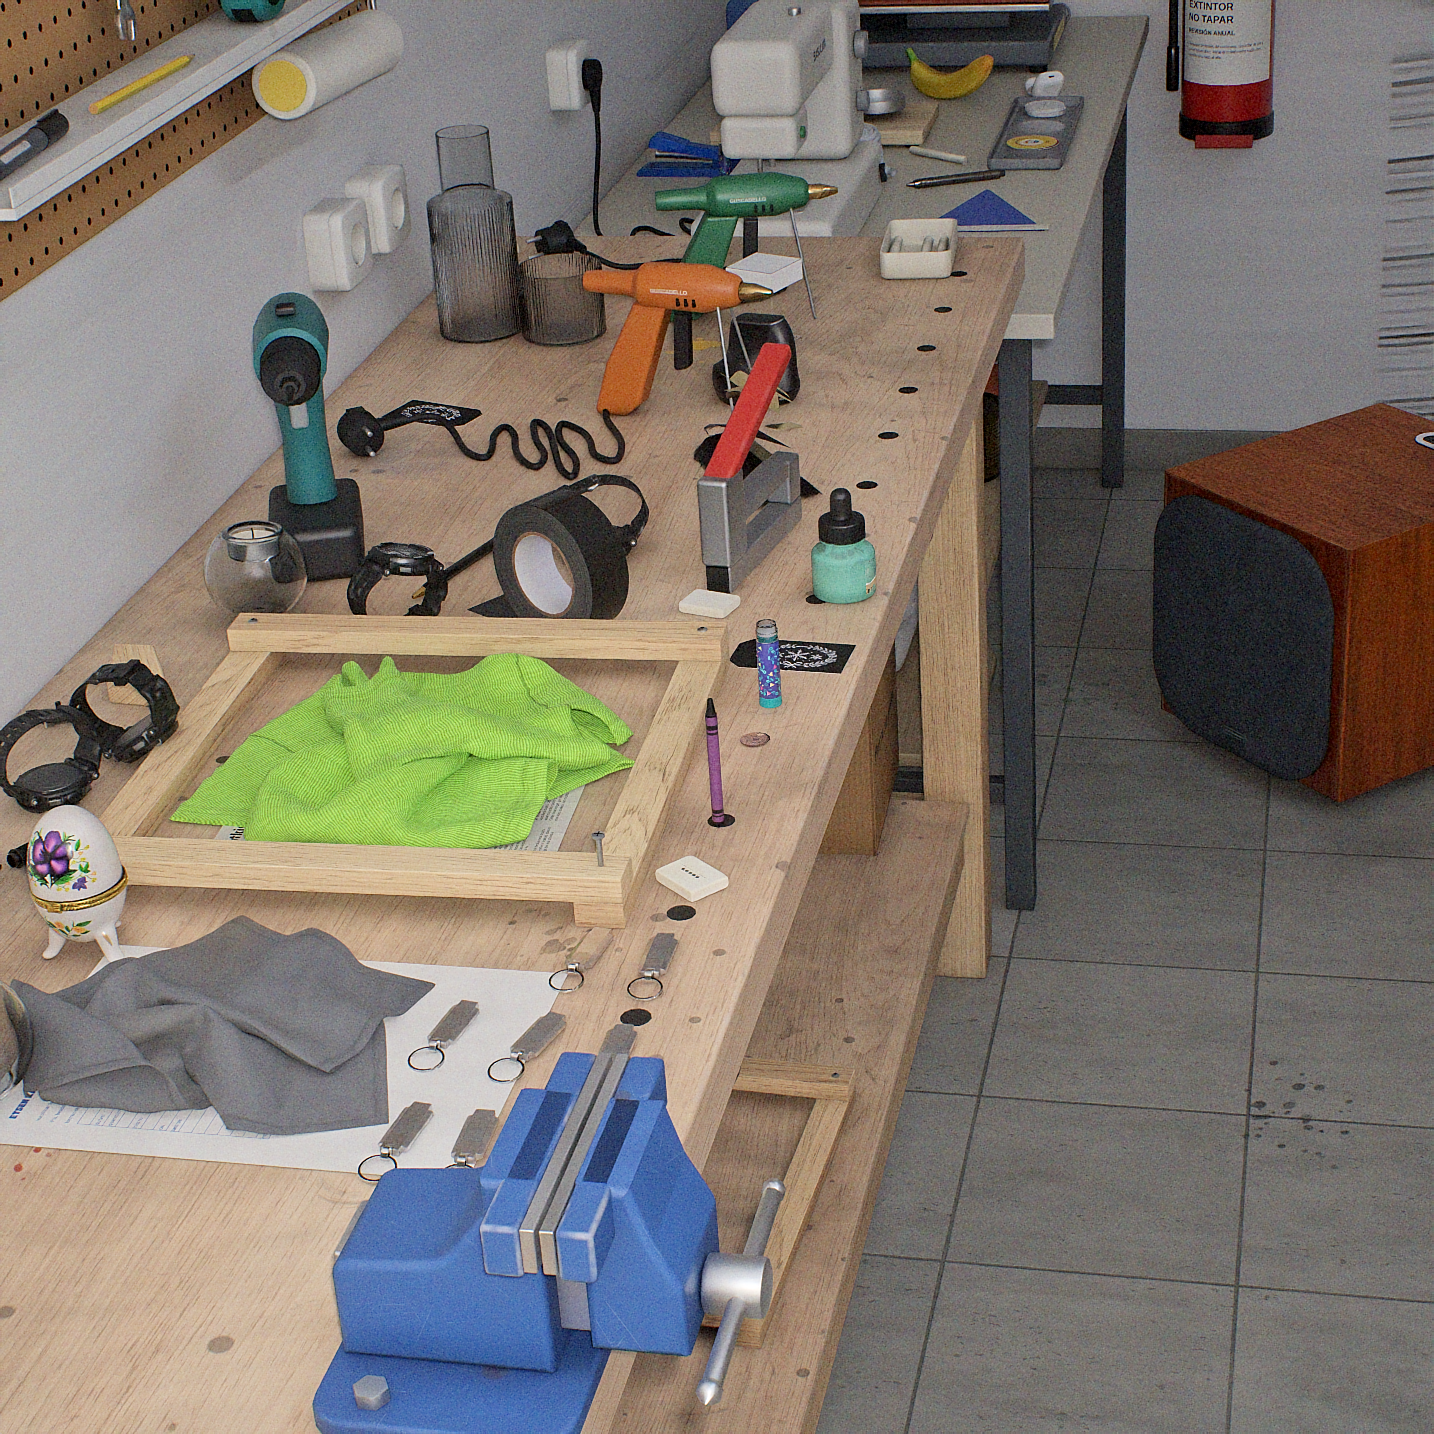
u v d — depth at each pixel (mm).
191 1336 1327
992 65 3795
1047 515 4542
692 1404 2228
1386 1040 3075
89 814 1634
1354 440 3680
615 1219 1213
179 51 2110
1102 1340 2639
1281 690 3510
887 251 2868
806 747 1859
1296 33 4317
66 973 1647
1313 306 4513
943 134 3724
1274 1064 3046
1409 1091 2983
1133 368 4630
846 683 1946
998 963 3275
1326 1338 2621
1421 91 4317
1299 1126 2937
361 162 2661
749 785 1814
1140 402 4655
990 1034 3137
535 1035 1542
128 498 2169
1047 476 4702
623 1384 1341
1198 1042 3095
